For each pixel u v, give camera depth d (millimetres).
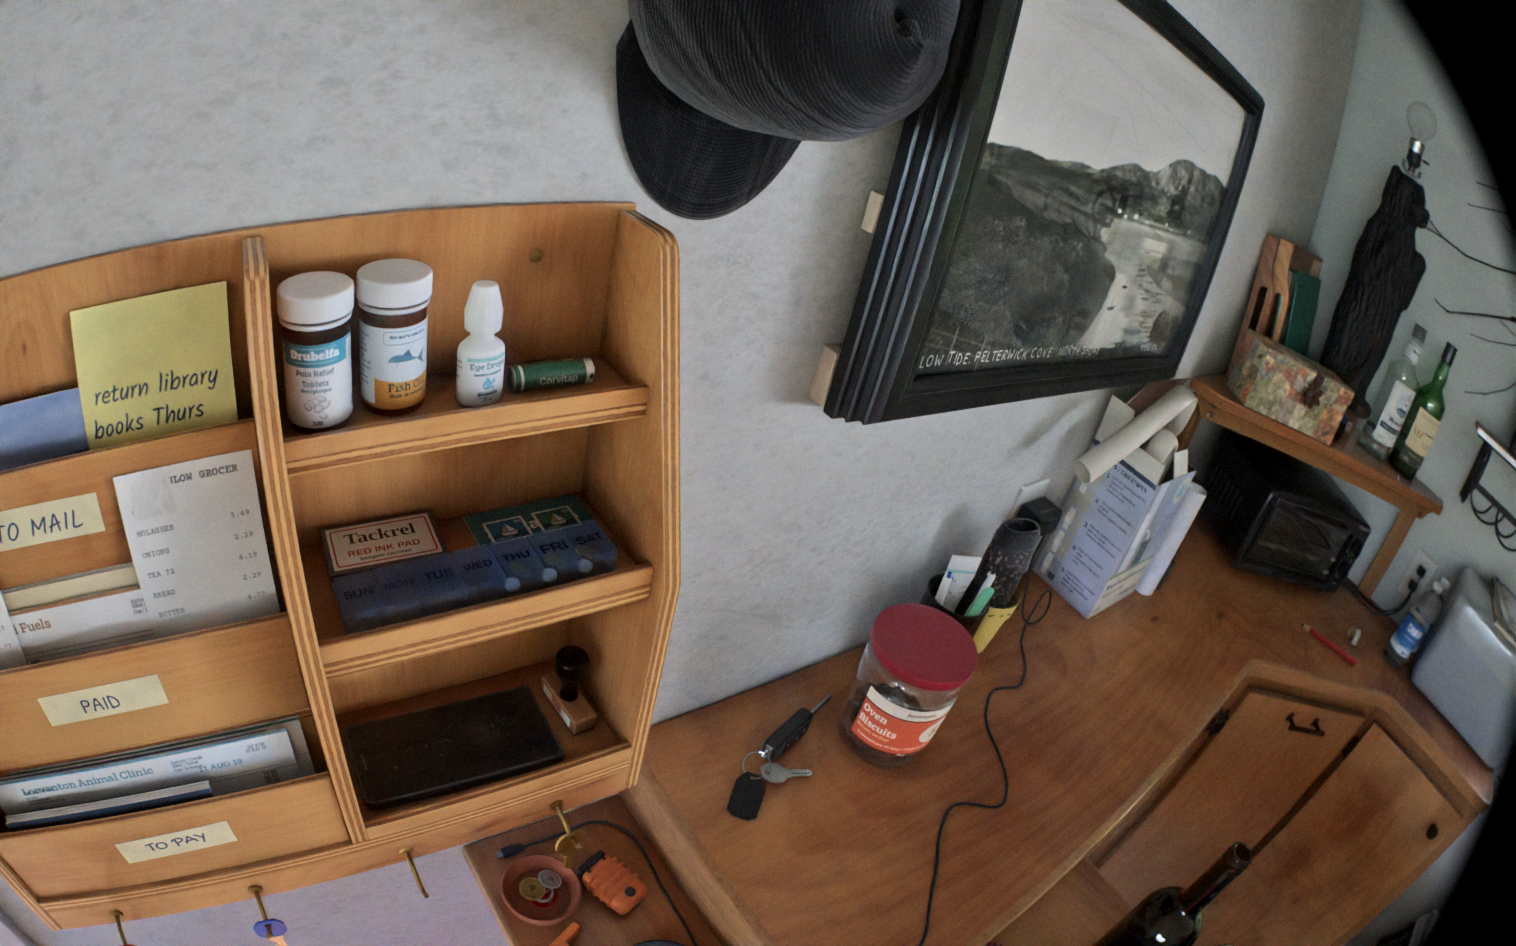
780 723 796
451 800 477
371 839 450
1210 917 1315
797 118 344
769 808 703
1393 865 898
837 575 798
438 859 714
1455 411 998
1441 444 1043
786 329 567
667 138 421
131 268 294
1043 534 938
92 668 313
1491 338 878
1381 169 1037
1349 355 1076
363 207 358
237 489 353
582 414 422
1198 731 857
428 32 321
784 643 817
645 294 424
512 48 350
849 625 875
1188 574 1178
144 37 239
